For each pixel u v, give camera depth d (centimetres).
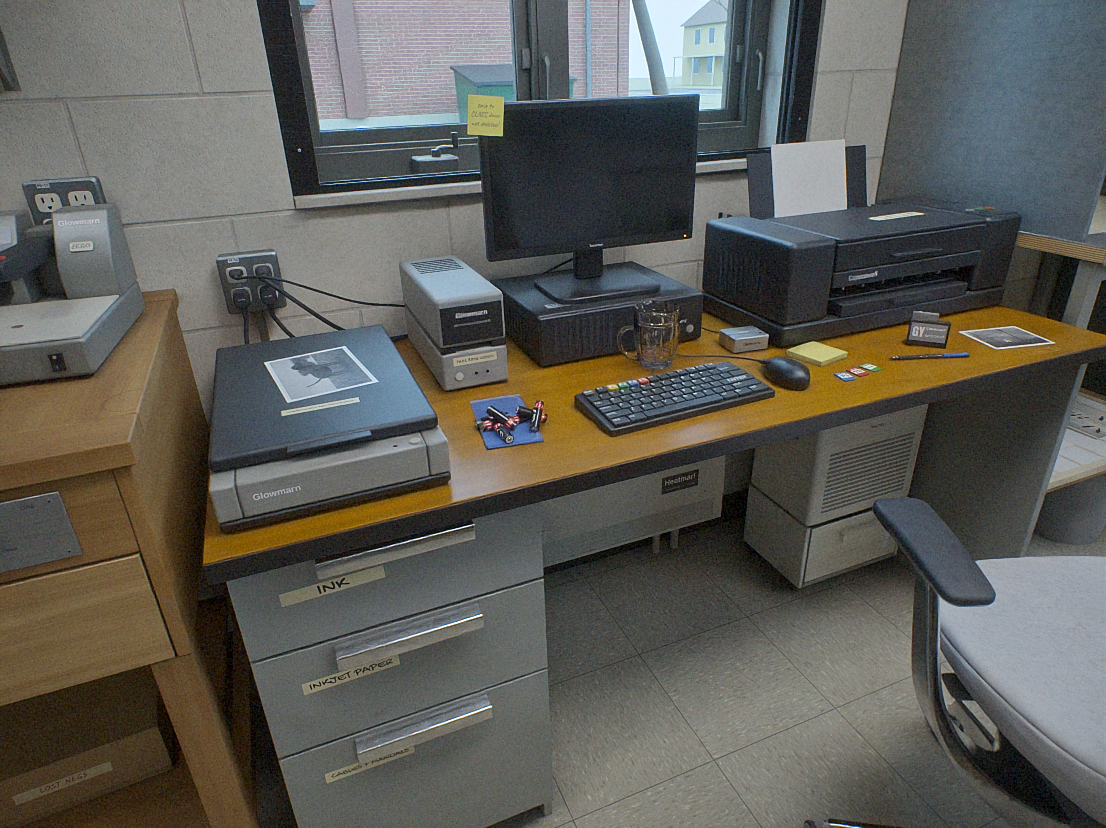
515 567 99.7
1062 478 164.2
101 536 76.1
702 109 179.1
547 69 154.5
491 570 98.2
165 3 111.5
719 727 144.3
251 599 85.5
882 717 145.4
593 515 173.6
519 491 90.6
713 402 108.1
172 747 117.4
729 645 164.8
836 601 177.3
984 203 155.8
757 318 135.8
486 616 101.2
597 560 195.0
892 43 166.9
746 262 135.5
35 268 102.8
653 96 126.8
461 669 103.4
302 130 127.0
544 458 96.9
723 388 111.7
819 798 129.7
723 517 208.2
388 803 108.4
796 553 173.4
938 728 86.3
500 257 128.5
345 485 85.3
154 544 78.7
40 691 80.1
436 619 96.9
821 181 157.1
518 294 135.5
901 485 175.4
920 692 88.6
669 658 161.7
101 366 92.3
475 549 95.7
